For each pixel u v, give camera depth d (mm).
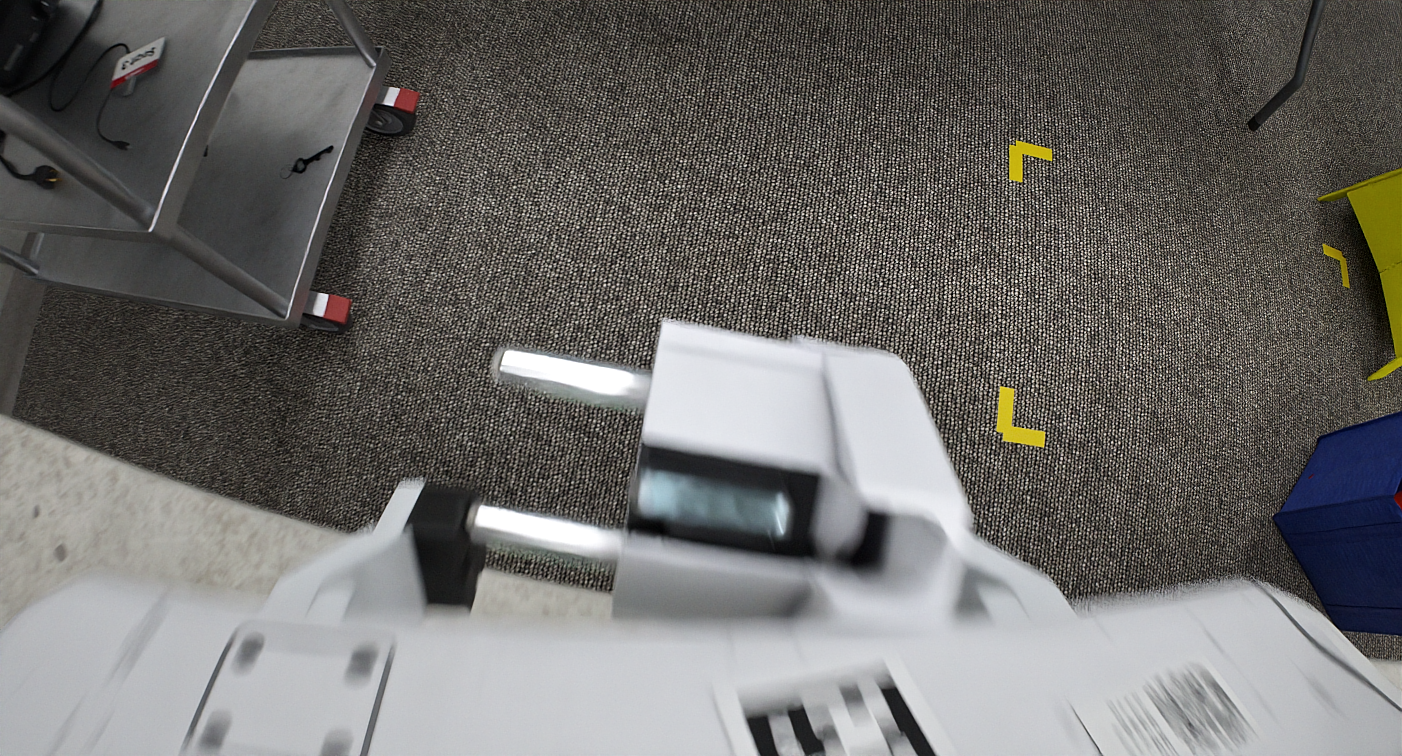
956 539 91
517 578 376
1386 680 68
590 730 76
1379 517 802
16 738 59
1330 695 69
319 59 1098
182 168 688
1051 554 1084
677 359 118
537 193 1225
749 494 109
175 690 72
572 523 128
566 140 1246
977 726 76
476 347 1169
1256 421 1120
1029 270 1184
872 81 1266
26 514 379
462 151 1247
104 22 761
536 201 1222
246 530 377
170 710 69
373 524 1110
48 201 695
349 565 110
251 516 380
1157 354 1150
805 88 1263
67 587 83
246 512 381
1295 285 1177
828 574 104
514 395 1151
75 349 1187
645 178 1227
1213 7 1333
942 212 1208
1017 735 75
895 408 110
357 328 1180
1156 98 1265
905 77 1267
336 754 68
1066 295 1174
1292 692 72
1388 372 1102
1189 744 69
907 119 1248
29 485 383
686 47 1285
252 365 1170
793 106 1255
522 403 1148
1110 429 1124
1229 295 1173
